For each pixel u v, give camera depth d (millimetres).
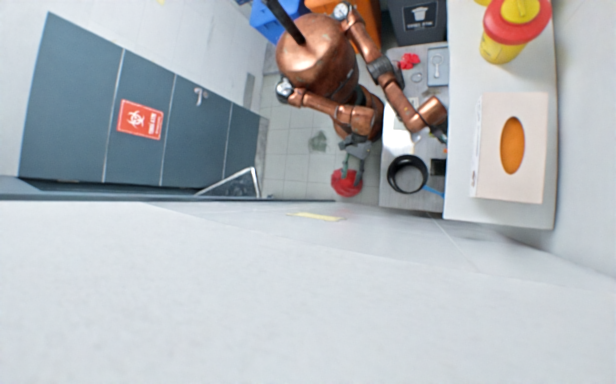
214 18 2008
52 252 180
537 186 354
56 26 928
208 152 1933
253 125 2440
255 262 243
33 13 937
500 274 250
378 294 186
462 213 463
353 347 114
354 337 124
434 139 1075
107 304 122
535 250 409
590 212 294
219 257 244
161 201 699
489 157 393
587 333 124
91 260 180
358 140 802
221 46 2135
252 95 2624
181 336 107
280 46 1045
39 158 939
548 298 181
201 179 1888
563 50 366
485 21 367
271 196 2473
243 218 556
